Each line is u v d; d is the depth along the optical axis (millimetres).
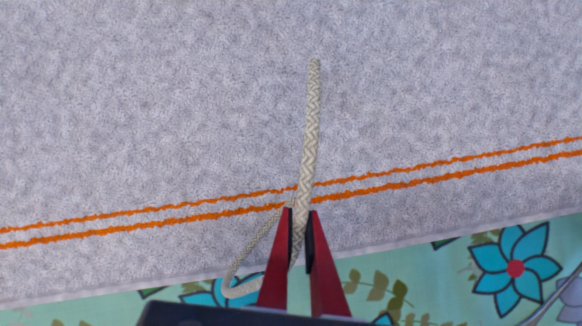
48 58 335
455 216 369
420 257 375
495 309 384
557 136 369
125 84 341
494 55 359
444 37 354
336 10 347
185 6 338
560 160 371
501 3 355
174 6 338
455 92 359
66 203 346
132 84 341
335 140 356
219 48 343
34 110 338
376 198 363
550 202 374
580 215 381
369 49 351
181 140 348
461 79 359
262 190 356
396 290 376
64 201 346
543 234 380
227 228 357
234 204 355
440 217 368
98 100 341
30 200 344
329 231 363
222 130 349
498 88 361
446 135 362
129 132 344
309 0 344
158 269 356
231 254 359
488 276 381
